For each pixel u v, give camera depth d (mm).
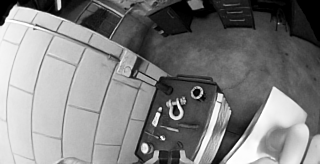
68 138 496
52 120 415
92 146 617
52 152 412
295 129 104
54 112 421
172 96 737
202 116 560
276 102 317
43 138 370
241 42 1235
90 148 608
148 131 811
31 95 300
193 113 603
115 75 642
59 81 417
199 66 1746
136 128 843
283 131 177
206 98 568
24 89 257
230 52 1372
